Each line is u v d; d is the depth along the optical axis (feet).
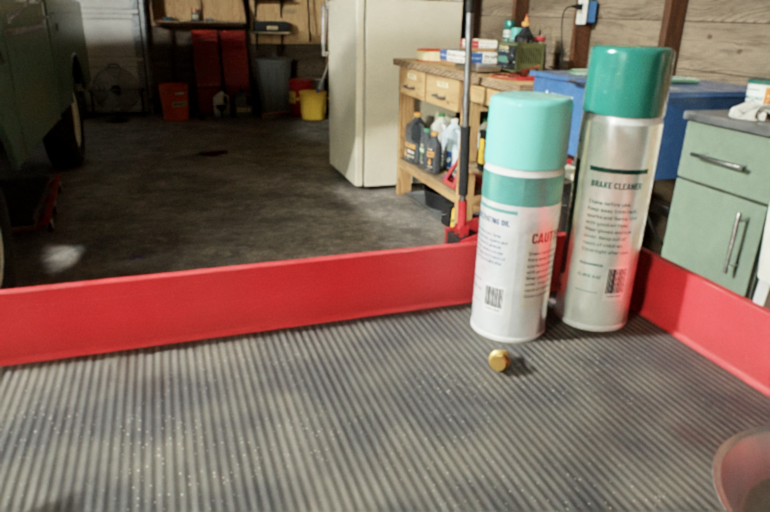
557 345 1.699
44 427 1.310
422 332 1.751
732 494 1.083
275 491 1.155
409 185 13.286
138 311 1.615
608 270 1.711
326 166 15.611
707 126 5.510
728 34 7.606
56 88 11.539
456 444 1.296
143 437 1.290
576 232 1.731
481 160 9.735
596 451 1.284
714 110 5.727
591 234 1.694
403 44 12.594
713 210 5.544
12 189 11.860
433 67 10.563
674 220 5.998
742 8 7.380
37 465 1.200
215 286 1.661
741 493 1.116
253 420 1.354
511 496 1.157
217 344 1.659
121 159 15.816
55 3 12.381
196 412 1.376
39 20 10.513
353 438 1.306
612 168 1.612
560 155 1.538
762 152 5.016
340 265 1.764
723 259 5.494
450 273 1.900
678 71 8.419
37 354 1.565
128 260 9.491
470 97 8.931
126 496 1.131
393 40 12.496
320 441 1.294
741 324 1.563
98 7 21.212
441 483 1.186
